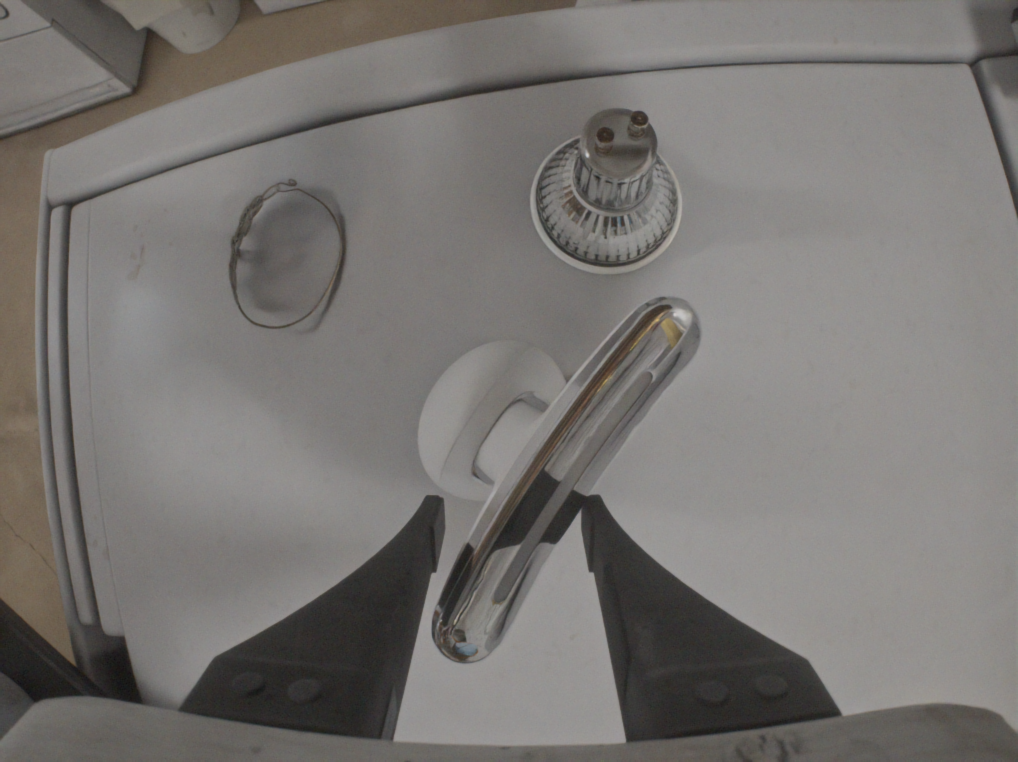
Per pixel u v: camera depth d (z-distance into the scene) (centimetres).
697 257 24.0
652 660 7.8
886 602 22.2
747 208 24.0
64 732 5.0
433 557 13.1
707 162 24.3
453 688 23.6
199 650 24.7
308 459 24.8
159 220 26.4
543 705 23.2
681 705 6.8
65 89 126.5
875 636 22.1
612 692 23.0
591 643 23.3
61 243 27.1
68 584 25.7
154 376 25.8
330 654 7.9
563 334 24.3
